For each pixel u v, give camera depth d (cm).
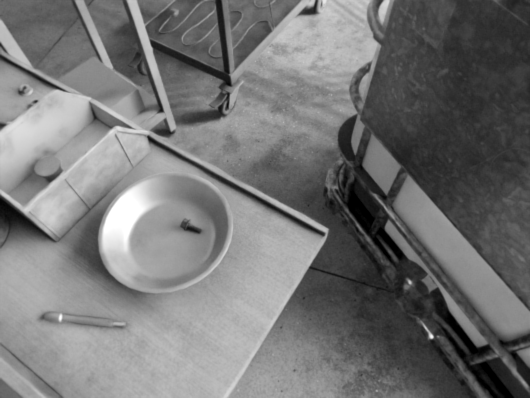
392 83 80.2
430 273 105.5
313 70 180.0
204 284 42.3
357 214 130.1
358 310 125.8
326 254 135.5
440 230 93.3
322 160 155.1
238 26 167.3
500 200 68.1
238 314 40.6
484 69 59.8
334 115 166.4
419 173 85.1
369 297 127.8
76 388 37.5
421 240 102.5
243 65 155.2
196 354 38.8
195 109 169.6
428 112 74.6
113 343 39.4
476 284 89.9
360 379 115.9
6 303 41.7
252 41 162.4
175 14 170.0
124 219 43.6
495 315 88.7
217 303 41.2
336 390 114.5
